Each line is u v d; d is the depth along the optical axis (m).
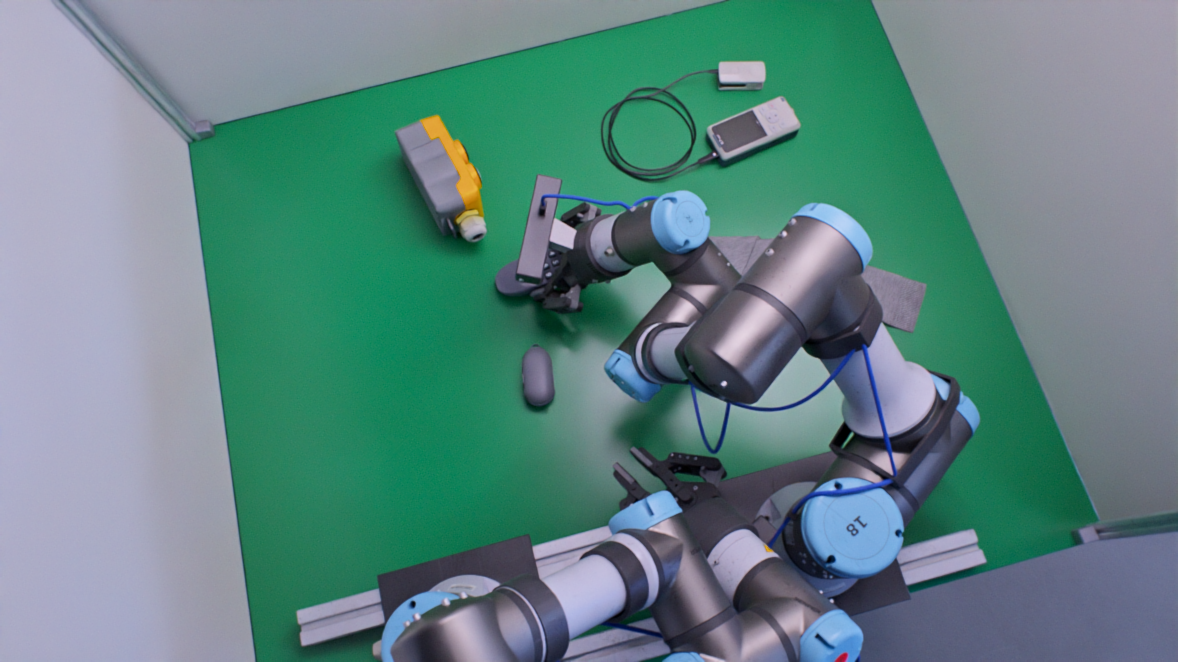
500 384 1.064
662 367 0.800
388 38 1.118
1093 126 0.832
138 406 0.860
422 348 1.082
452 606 0.544
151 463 0.857
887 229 1.113
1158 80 0.737
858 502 0.761
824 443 1.030
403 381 1.069
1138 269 0.822
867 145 1.151
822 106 1.171
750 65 1.167
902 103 1.169
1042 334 1.012
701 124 1.168
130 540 0.783
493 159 1.161
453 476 1.031
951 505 1.003
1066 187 0.897
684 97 1.182
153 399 0.895
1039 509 0.999
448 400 1.060
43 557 0.657
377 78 1.188
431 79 1.203
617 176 1.148
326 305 1.104
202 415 1.003
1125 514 0.943
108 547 0.745
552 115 1.180
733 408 1.046
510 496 1.022
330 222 1.140
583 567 0.633
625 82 1.192
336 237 1.133
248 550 1.011
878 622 1.696
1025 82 0.919
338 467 1.039
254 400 1.068
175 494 0.889
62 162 0.837
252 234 1.138
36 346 0.718
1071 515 0.996
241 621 0.964
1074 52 0.831
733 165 1.148
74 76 0.908
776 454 1.028
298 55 1.104
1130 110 0.778
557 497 1.020
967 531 0.955
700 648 0.655
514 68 1.205
